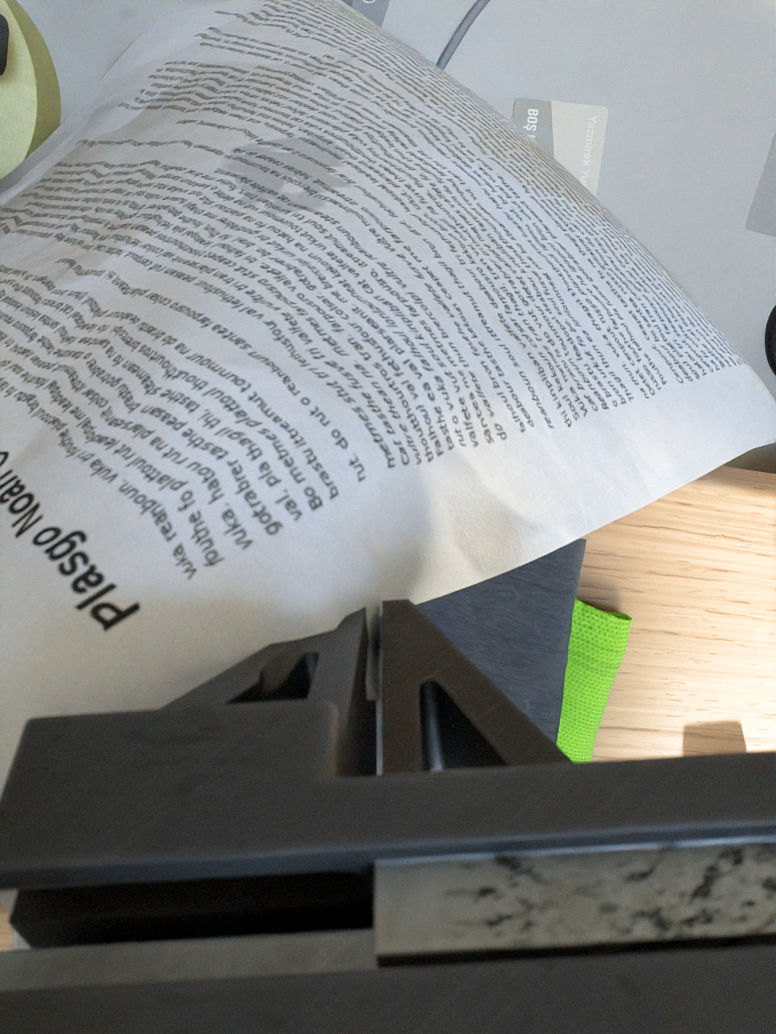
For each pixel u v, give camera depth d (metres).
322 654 0.116
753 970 0.068
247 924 0.087
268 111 0.260
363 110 0.262
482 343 0.195
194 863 0.078
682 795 0.079
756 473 0.331
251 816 0.080
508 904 0.075
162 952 0.080
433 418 0.166
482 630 0.302
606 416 0.214
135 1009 0.069
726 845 0.078
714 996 0.067
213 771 0.084
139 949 0.080
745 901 0.074
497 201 0.248
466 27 0.473
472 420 0.175
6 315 0.206
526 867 0.077
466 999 0.068
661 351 0.247
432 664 0.124
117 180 0.252
